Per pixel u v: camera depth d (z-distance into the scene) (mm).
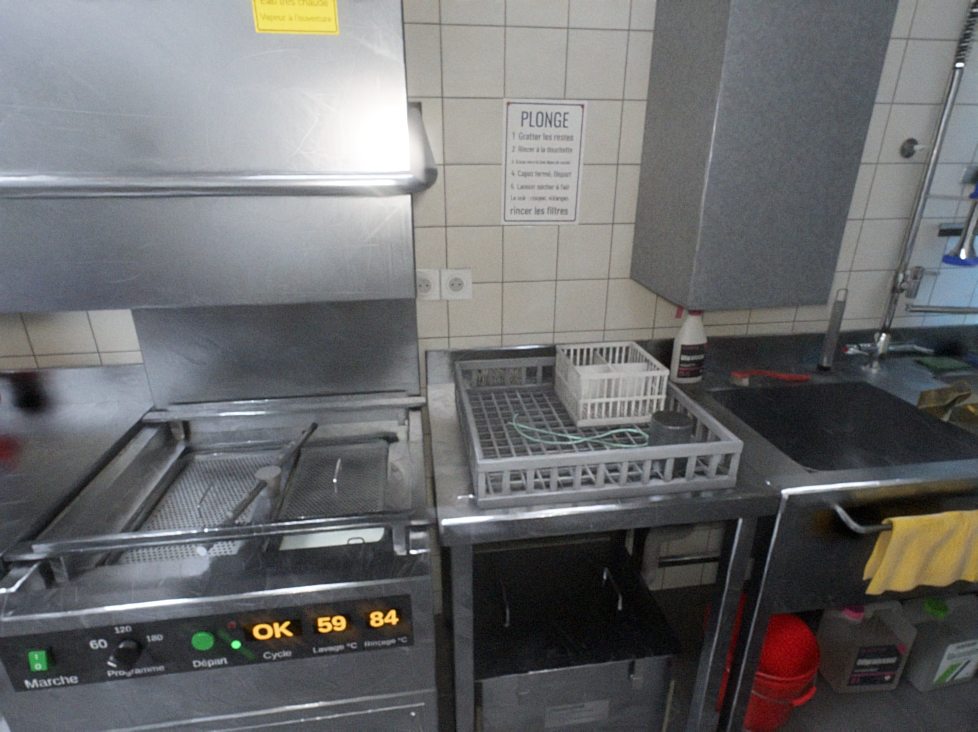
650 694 1322
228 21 556
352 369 1379
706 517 991
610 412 1234
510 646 1292
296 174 559
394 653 884
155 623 797
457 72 1251
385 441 1369
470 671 1083
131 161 589
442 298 1429
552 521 945
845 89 1054
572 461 953
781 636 1558
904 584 1041
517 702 1265
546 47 1258
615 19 1257
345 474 1258
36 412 1336
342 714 917
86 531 995
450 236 1383
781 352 1623
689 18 1113
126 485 1137
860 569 1139
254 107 587
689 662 1654
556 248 1434
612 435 1199
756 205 1114
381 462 1308
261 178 553
